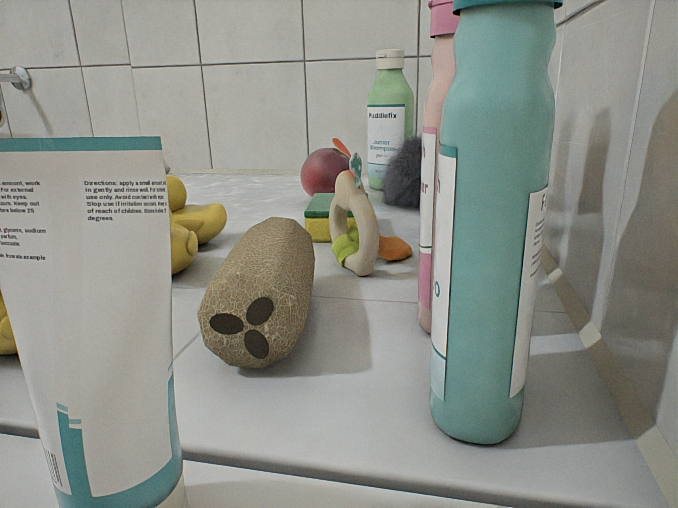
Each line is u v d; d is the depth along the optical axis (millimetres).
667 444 202
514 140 170
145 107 970
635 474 197
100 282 139
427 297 301
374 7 826
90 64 966
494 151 173
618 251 269
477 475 199
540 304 353
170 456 162
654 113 230
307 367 280
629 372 246
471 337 197
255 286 254
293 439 222
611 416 232
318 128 911
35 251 141
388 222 582
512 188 176
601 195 303
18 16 966
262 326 259
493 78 171
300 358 290
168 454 161
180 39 913
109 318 140
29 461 213
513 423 214
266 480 199
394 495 190
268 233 329
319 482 197
